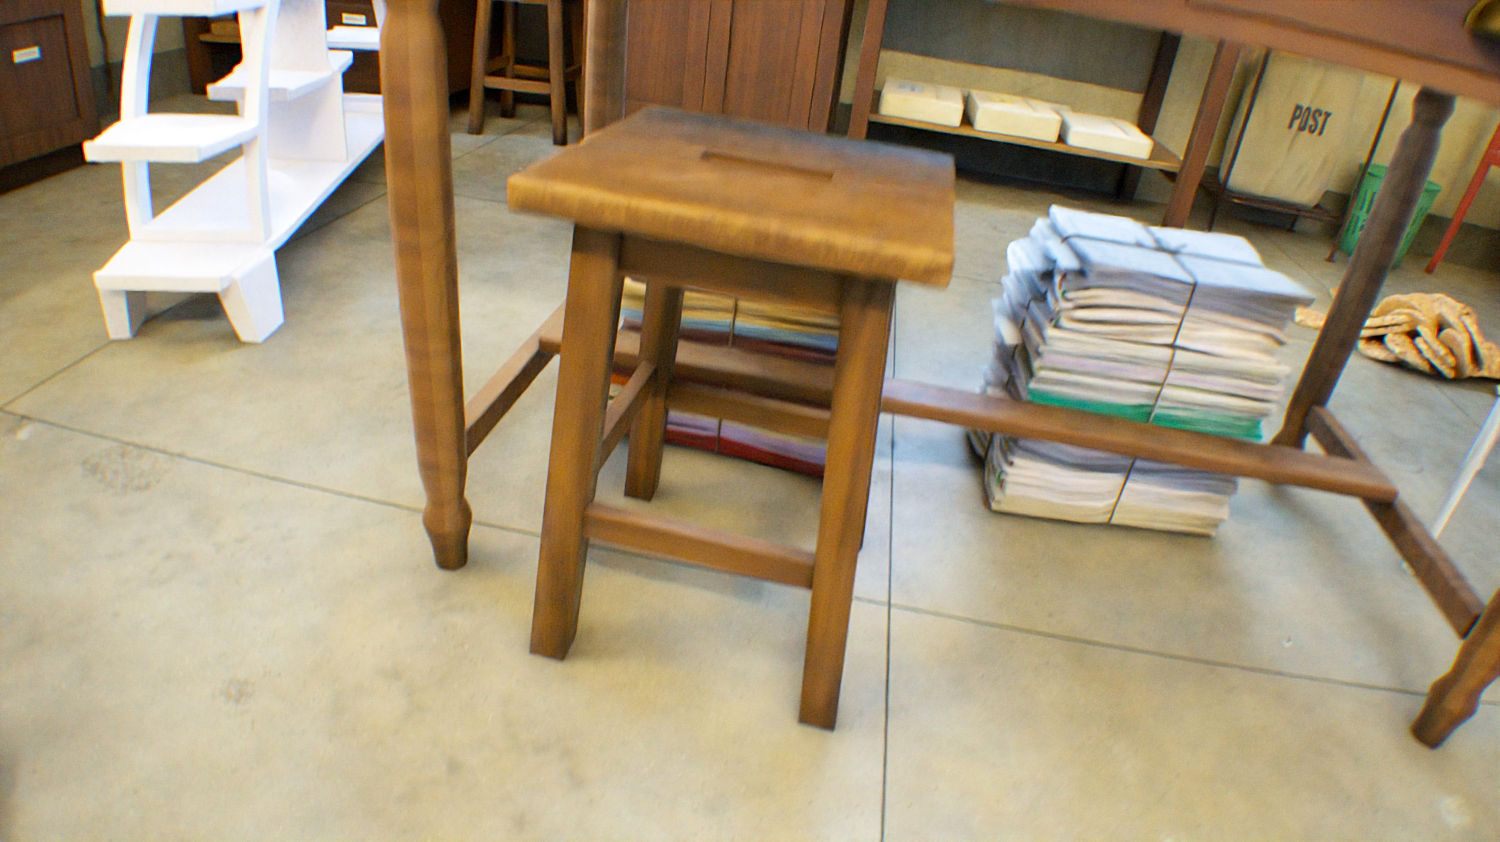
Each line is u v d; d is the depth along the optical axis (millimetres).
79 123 1806
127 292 1167
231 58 2796
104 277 1107
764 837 655
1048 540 1044
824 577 689
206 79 2599
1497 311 2242
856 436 632
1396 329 1725
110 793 597
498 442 1091
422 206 674
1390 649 922
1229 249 1056
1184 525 1076
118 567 807
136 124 1159
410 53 615
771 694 784
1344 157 2578
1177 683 850
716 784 693
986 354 1512
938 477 1141
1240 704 830
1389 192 1005
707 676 794
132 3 1058
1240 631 930
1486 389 1687
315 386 1156
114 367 1132
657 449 976
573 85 2680
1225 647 904
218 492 932
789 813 677
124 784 606
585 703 750
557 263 1652
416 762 673
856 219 574
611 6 1048
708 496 1042
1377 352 1731
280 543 875
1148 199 2754
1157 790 729
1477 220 2582
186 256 1199
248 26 1528
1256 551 1071
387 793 644
